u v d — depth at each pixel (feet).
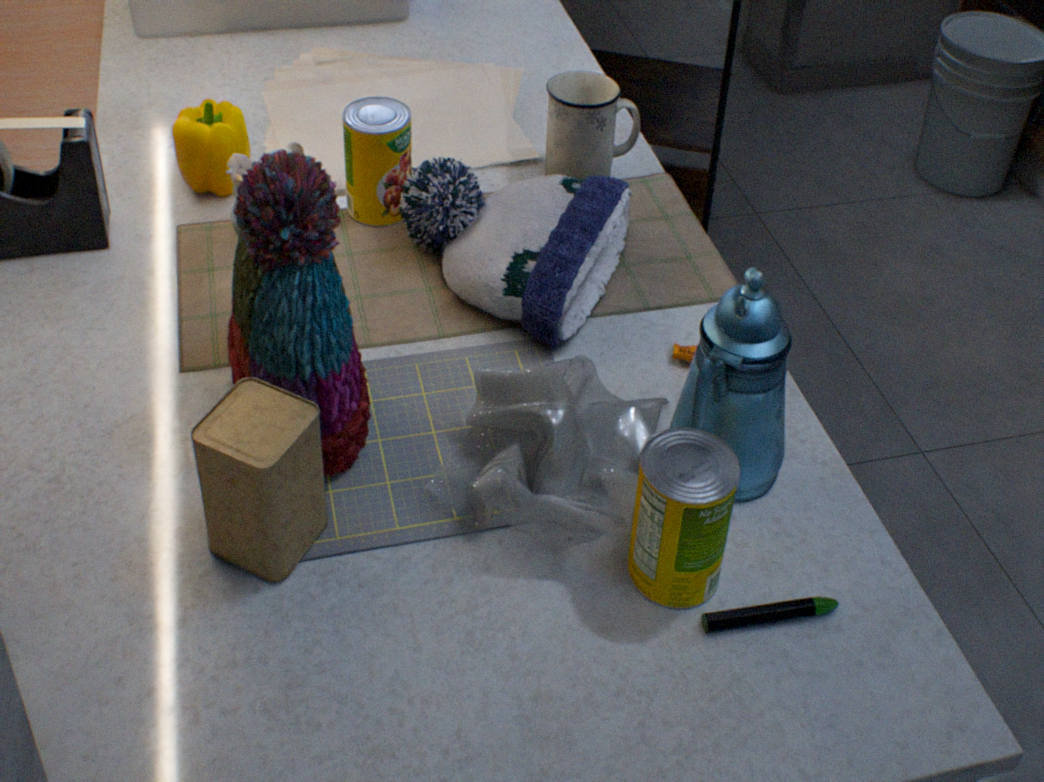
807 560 3.080
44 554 2.980
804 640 2.884
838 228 10.223
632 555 2.966
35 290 3.802
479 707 2.699
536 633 2.864
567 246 3.678
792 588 3.007
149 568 2.961
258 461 2.743
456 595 2.941
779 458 3.225
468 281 3.736
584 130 4.230
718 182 10.716
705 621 2.873
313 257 3.061
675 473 2.802
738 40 12.843
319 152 4.511
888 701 2.761
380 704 2.693
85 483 3.171
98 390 3.454
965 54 10.082
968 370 8.822
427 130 4.678
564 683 2.759
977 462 8.068
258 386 2.942
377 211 4.122
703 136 8.705
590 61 5.242
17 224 3.855
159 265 3.936
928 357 8.918
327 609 2.890
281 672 2.746
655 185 4.453
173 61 5.059
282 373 3.083
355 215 4.165
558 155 4.318
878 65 12.224
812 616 2.920
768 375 3.045
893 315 9.302
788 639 2.884
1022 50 10.164
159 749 2.582
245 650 2.788
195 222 4.139
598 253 3.695
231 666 2.752
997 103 10.158
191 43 5.198
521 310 3.664
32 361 3.539
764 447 3.149
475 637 2.847
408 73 5.047
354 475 3.226
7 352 3.565
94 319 3.704
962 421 8.382
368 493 3.177
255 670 2.747
